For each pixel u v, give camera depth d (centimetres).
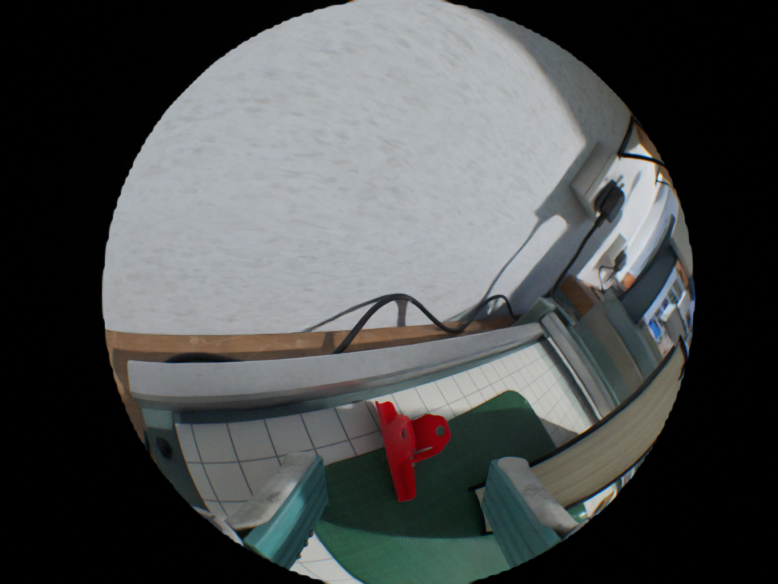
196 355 14.0
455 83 12.1
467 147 16.6
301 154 12.2
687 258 23.6
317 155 12.7
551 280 49.0
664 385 5.5
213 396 9.0
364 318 23.1
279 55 7.0
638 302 42.4
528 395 23.5
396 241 20.9
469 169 18.3
